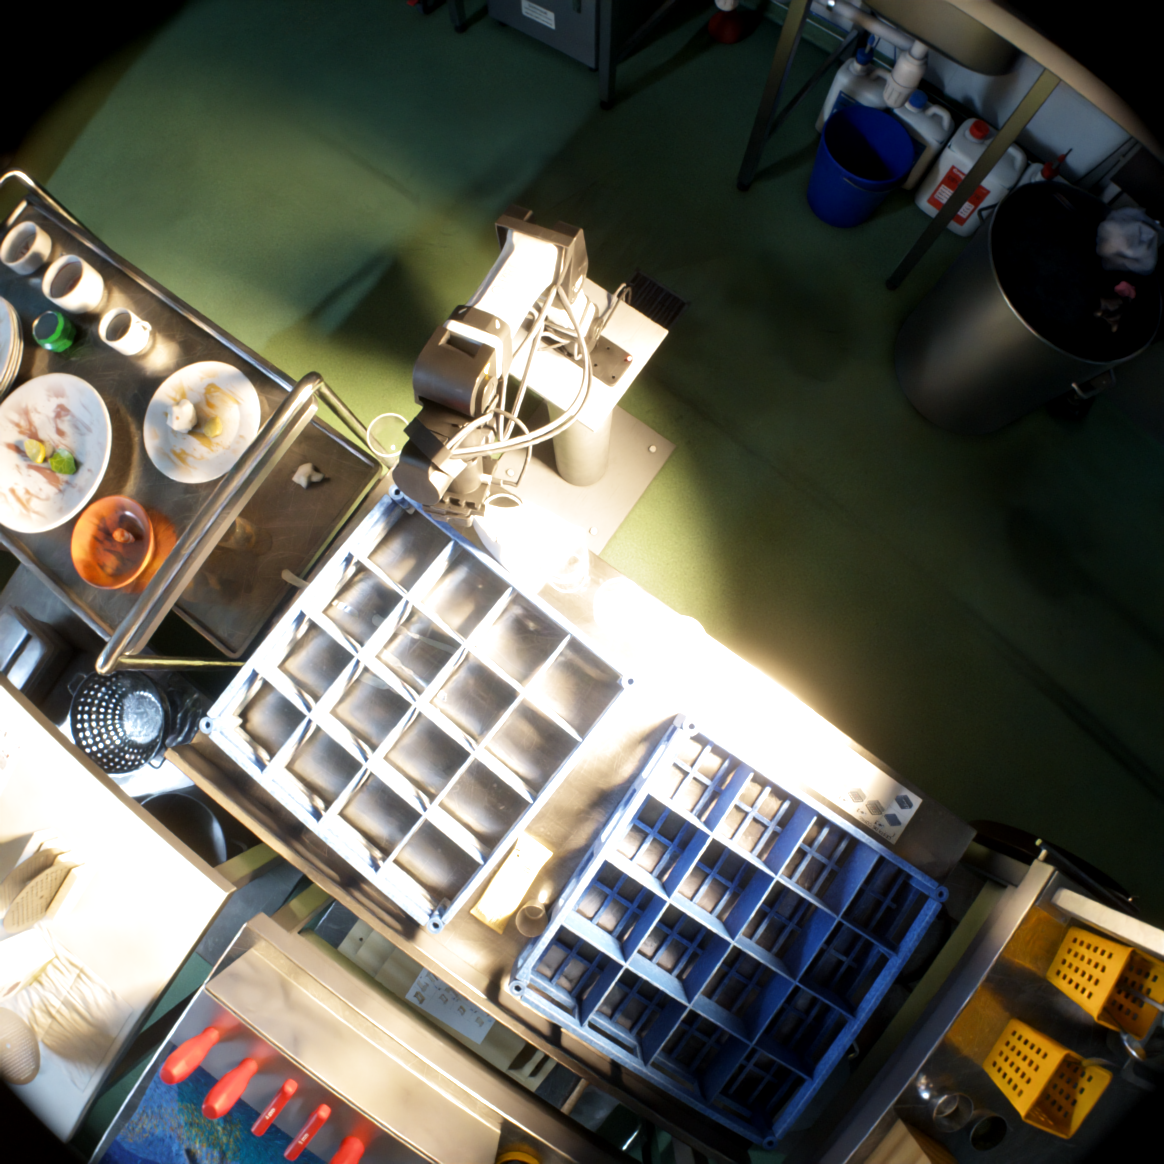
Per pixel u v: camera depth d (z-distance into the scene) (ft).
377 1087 2.565
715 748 3.517
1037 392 4.964
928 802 3.490
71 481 3.140
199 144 6.401
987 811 5.792
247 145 6.392
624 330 3.857
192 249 6.281
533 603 3.398
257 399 3.157
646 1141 4.783
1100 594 5.969
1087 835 5.767
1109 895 3.166
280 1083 2.400
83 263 3.065
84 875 2.787
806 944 3.254
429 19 6.536
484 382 2.119
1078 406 6.021
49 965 2.831
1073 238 4.493
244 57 6.511
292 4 6.584
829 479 6.061
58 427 3.166
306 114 6.422
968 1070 2.798
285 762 3.406
